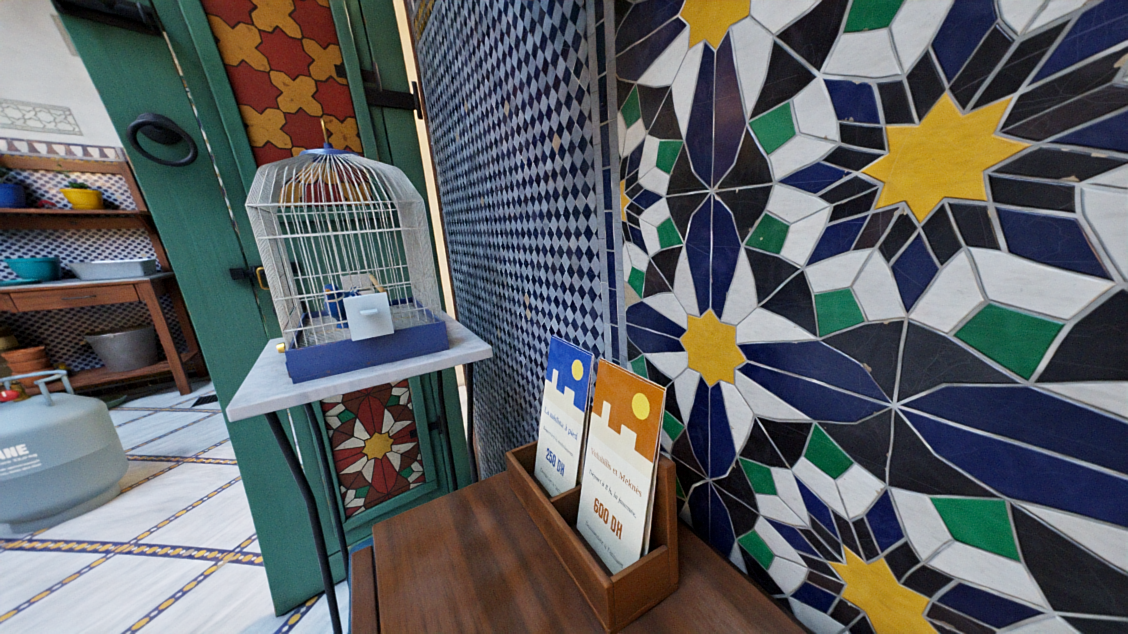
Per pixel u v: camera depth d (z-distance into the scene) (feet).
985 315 0.745
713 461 1.385
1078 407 0.690
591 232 1.782
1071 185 0.654
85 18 2.873
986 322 0.746
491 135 2.590
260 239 2.030
